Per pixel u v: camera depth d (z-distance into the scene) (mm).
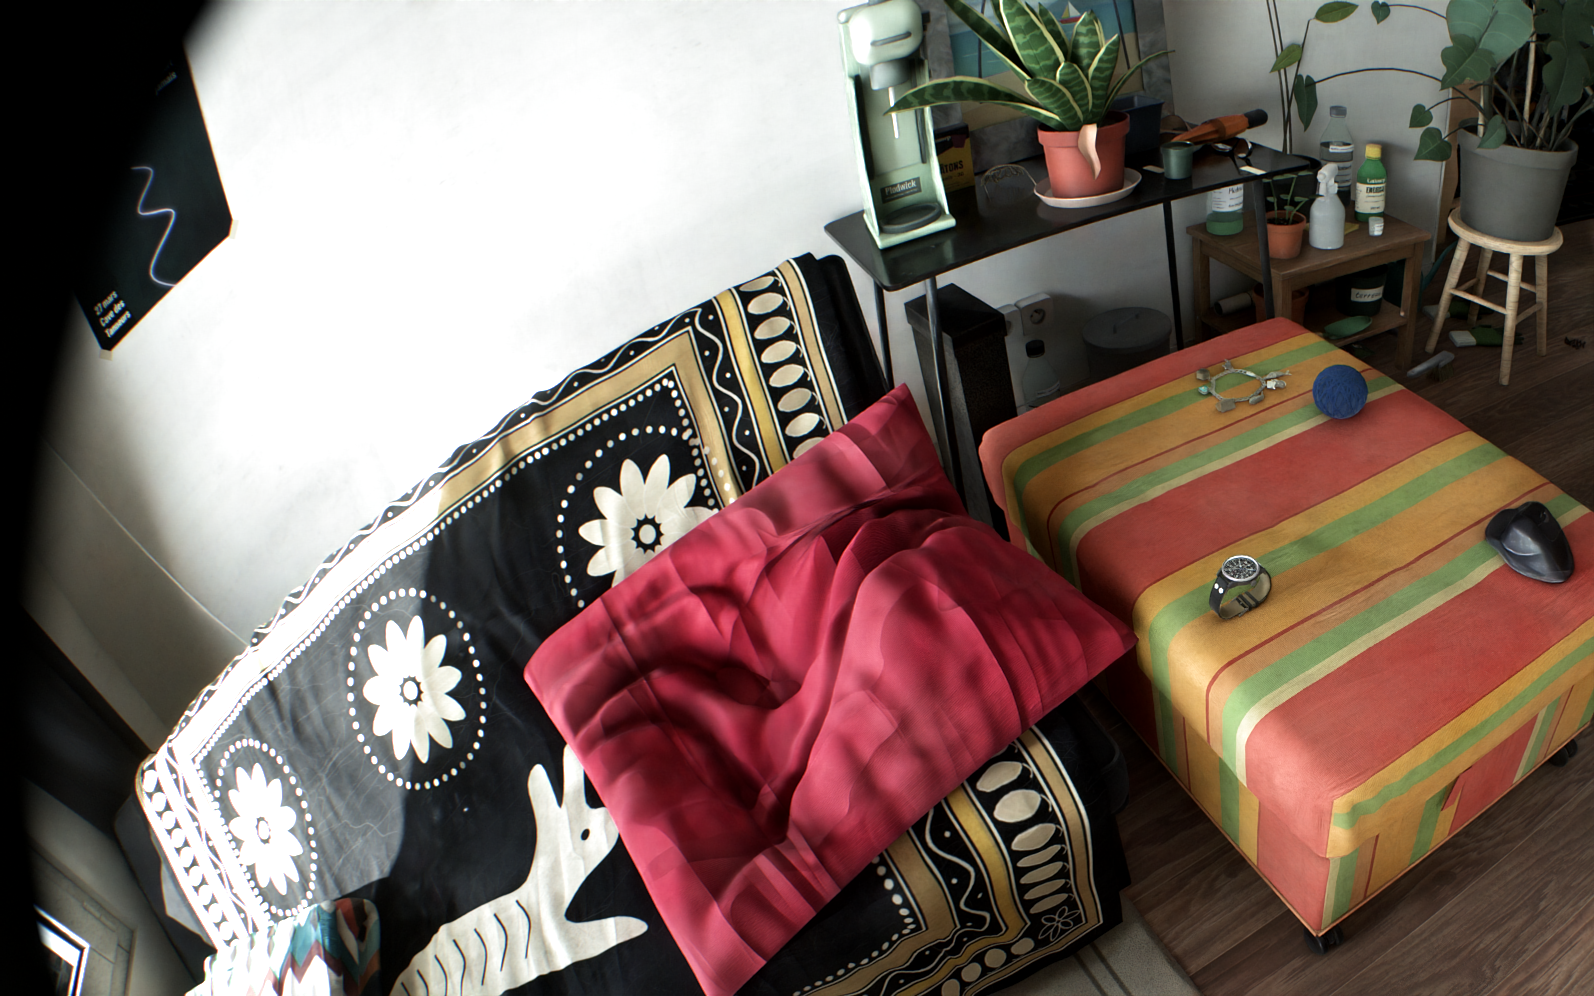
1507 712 1036
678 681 910
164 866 418
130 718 443
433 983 695
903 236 1217
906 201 1275
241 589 718
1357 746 943
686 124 1079
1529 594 1096
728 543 879
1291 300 1870
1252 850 1216
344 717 730
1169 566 1111
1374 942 1273
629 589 856
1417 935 1280
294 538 814
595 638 842
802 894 805
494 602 894
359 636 740
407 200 714
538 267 1030
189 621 597
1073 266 1873
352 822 746
